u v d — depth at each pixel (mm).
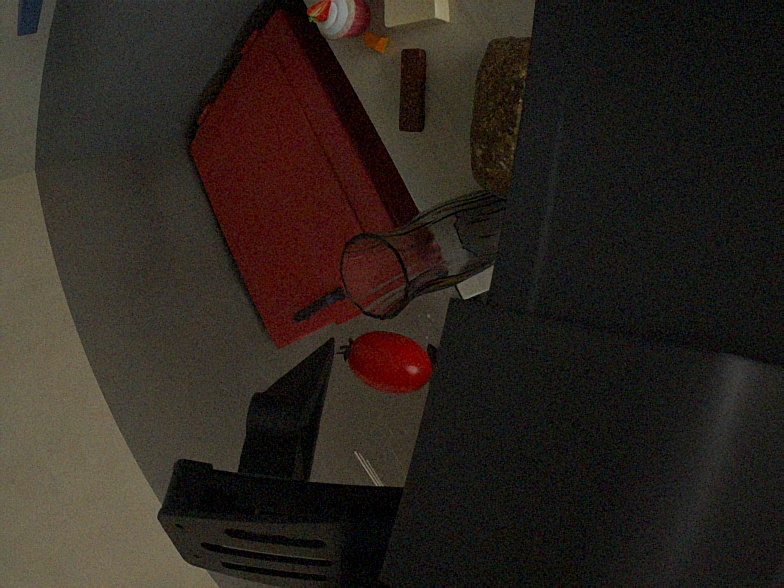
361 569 113
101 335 681
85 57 495
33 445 517
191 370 790
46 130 577
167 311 794
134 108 710
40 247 630
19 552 414
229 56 740
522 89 327
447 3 414
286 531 111
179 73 699
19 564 403
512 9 378
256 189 751
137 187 818
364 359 198
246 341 897
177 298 818
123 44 530
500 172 378
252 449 139
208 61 717
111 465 612
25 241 608
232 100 733
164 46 601
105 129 707
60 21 390
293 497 127
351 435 993
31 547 436
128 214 788
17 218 602
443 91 460
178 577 606
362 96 529
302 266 733
